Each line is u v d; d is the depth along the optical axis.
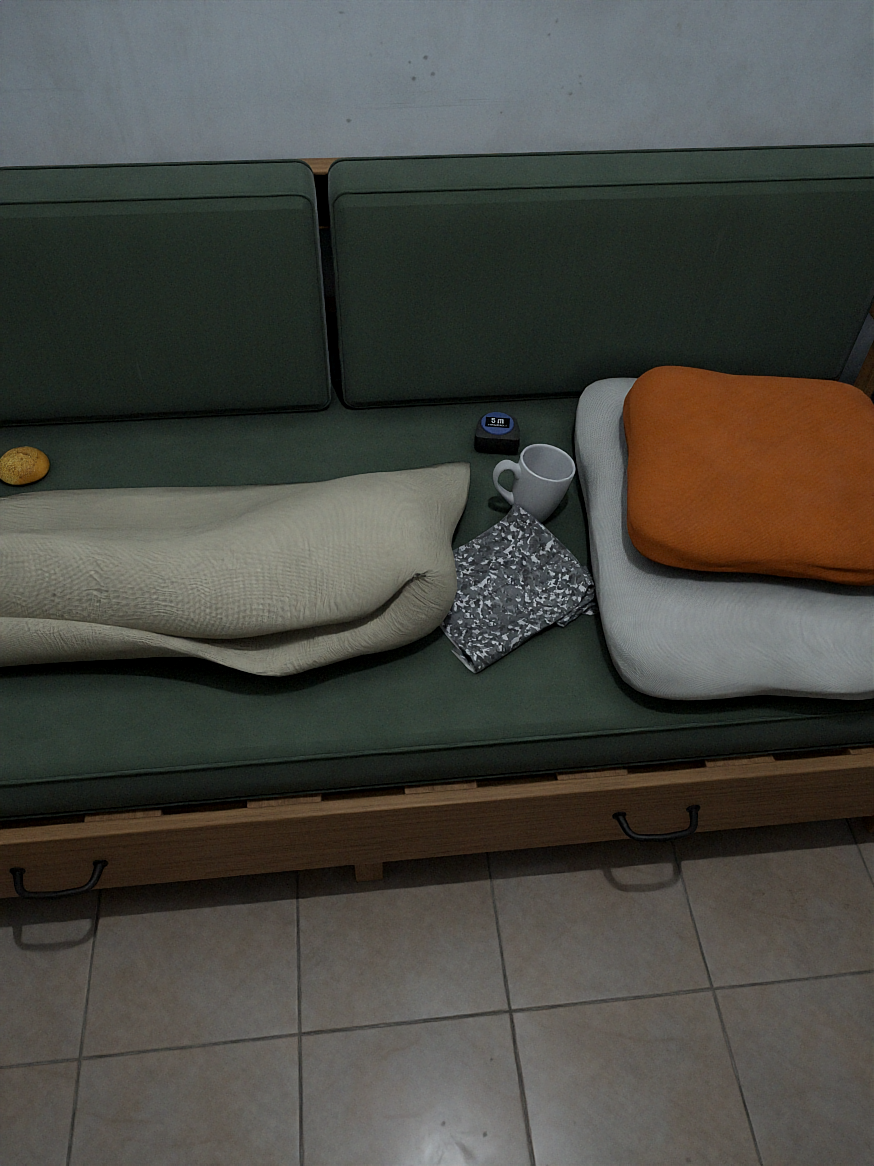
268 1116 1.308
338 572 1.179
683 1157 1.291
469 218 1.350
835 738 1.319
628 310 1.501
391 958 1.448
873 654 1.210
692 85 1.416
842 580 1.214
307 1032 1.379
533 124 1.435
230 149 1.414
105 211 1.289
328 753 1.209
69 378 1.483
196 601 1.168
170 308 1.407
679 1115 1.323
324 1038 1.373
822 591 1.249
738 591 1.245
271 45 1.310
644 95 1.420
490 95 1.395
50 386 1.490
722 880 1.540
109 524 1.419
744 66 1.403
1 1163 1.265
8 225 1.285
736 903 1.517
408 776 1.268
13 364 1.452
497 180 1.339
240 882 1.516
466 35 1.328
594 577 1.331
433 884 1.523
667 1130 1.311
